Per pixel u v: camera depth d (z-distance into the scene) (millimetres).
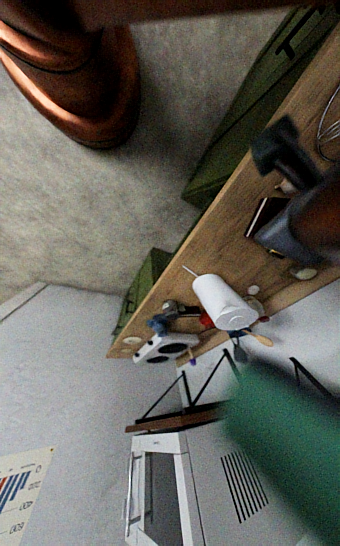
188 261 450
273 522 342
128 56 509
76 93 473
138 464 518
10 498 475
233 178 307
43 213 965
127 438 701
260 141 93
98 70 432
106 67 445
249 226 383
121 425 733
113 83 511
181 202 1040
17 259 1175
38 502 488
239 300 355
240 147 402
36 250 1143
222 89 697
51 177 839
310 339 512
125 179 896
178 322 735
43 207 941
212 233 391
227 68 656
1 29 336
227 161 427
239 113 506
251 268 516
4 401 651
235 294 387
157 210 1056
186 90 684
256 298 674
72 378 823
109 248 1222
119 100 572
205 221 363
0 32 338
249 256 472
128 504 425
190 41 595
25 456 552
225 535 302
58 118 586
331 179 73
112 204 986
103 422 717
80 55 375
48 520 470
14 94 625
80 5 69
